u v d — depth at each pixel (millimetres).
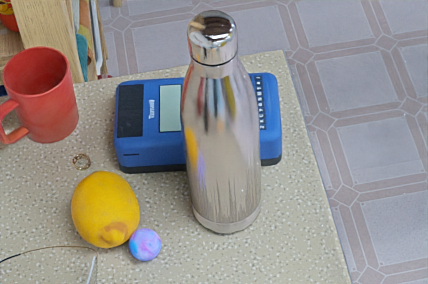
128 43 2534
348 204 2189
